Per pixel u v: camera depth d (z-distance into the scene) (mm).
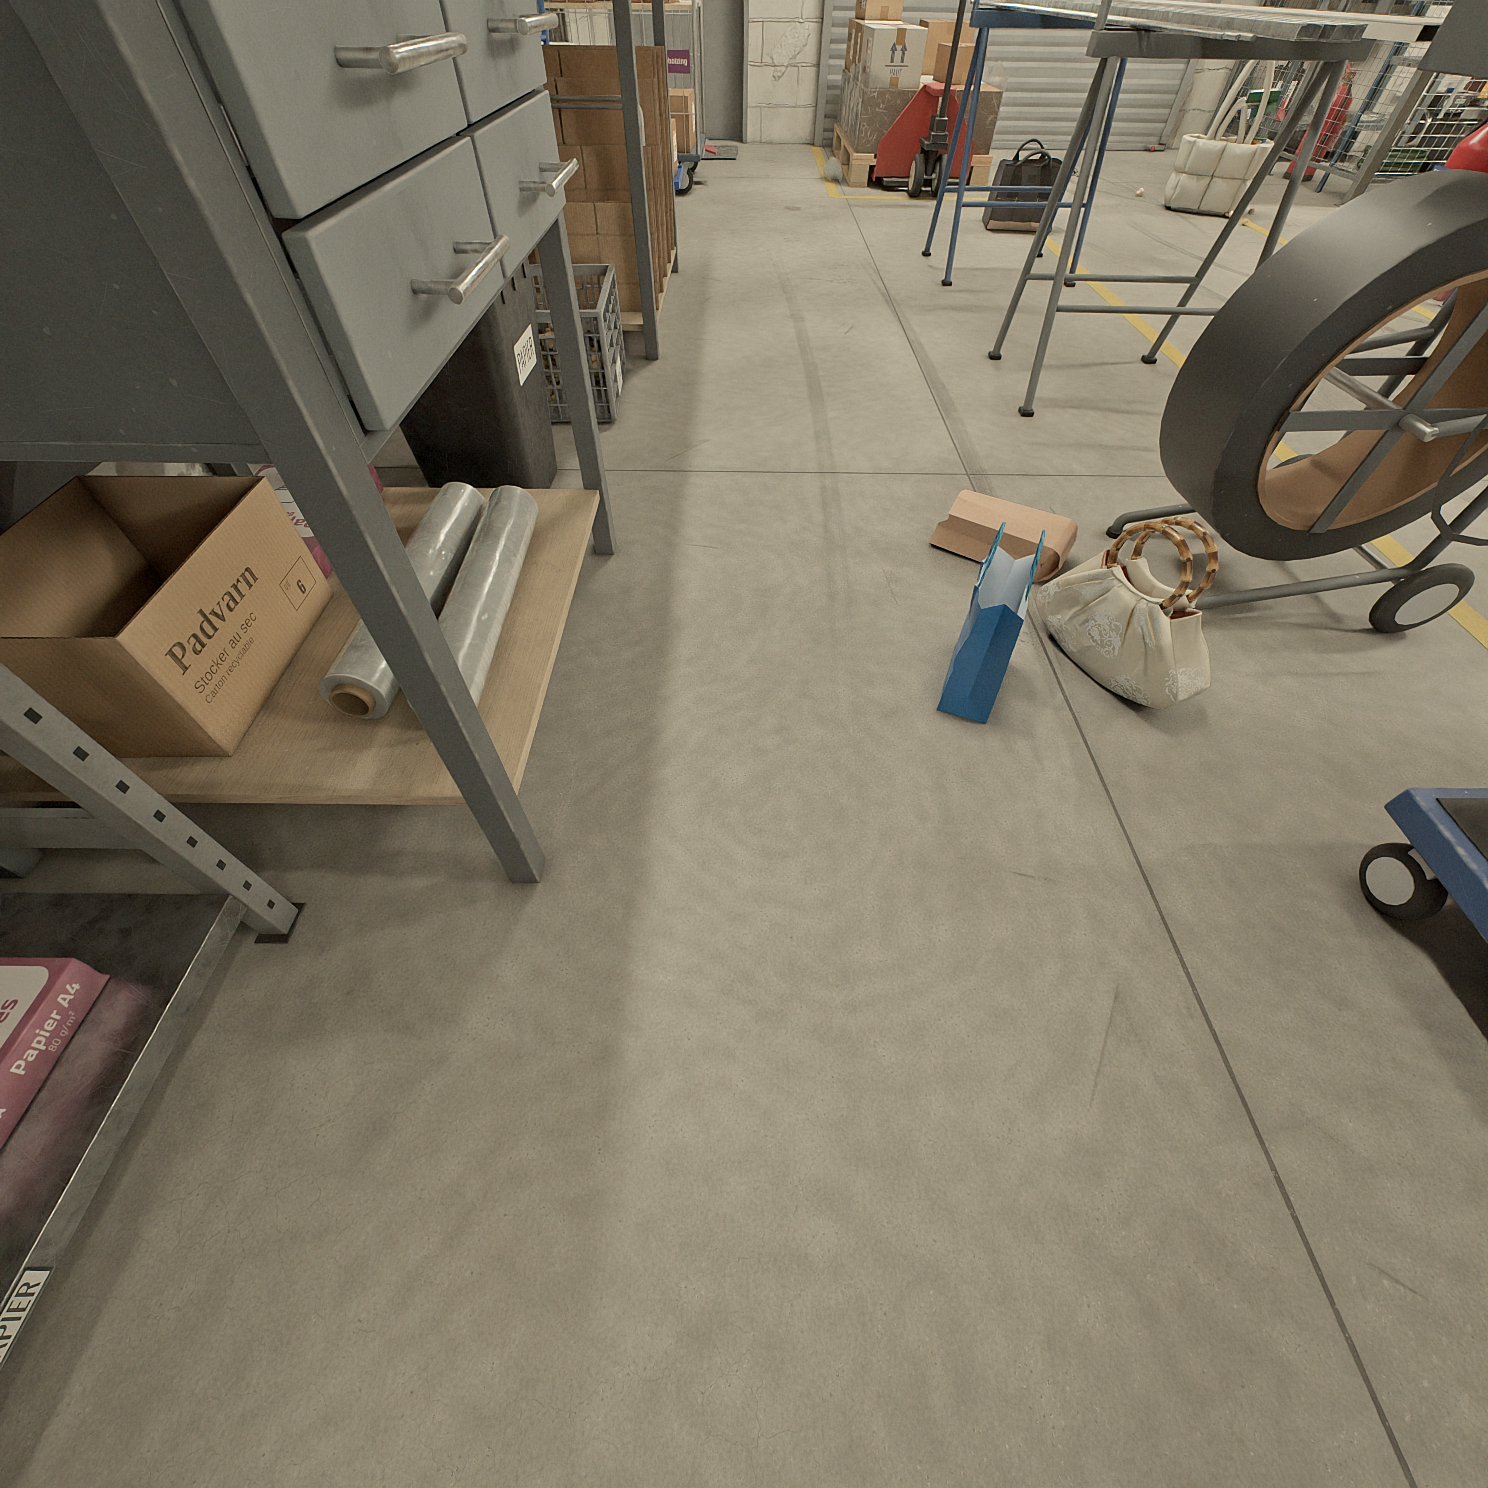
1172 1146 686
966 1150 682
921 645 1195
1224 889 880
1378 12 1369
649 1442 545
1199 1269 621
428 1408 556
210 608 789
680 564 1351
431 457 1339
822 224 3188
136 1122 692
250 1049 739
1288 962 816
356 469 448
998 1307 602
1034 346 2164
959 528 1339
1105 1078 728
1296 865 905
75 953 688
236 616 831
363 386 434
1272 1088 723
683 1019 765
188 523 934
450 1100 708
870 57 3385
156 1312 594
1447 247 839
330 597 1025
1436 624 1247
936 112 3341
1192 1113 706
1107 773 1007
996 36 4206
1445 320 1126
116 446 453
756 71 4380
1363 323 904
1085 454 1678
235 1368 571
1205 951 824
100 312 389
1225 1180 667
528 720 867
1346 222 929
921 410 1838
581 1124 694
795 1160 675
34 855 885
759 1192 657
